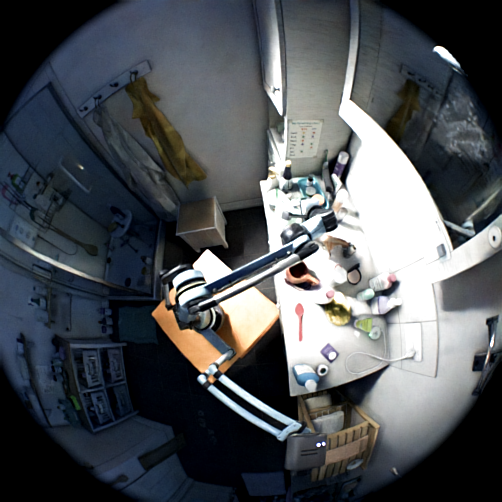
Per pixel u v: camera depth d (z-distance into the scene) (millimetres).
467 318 134
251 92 740
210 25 307
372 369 471
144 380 1241
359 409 542
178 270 325
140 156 897
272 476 610
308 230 366
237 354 635
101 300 1495
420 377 251
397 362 406
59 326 789
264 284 1519
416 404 199
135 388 1197
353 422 597
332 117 524
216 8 203
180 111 787
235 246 1689
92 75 302
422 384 225
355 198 732
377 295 592
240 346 647
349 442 344
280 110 525
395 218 467
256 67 587
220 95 739
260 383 1186
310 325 597
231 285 323
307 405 899
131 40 236
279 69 361
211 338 591
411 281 401
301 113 521
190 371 1277
